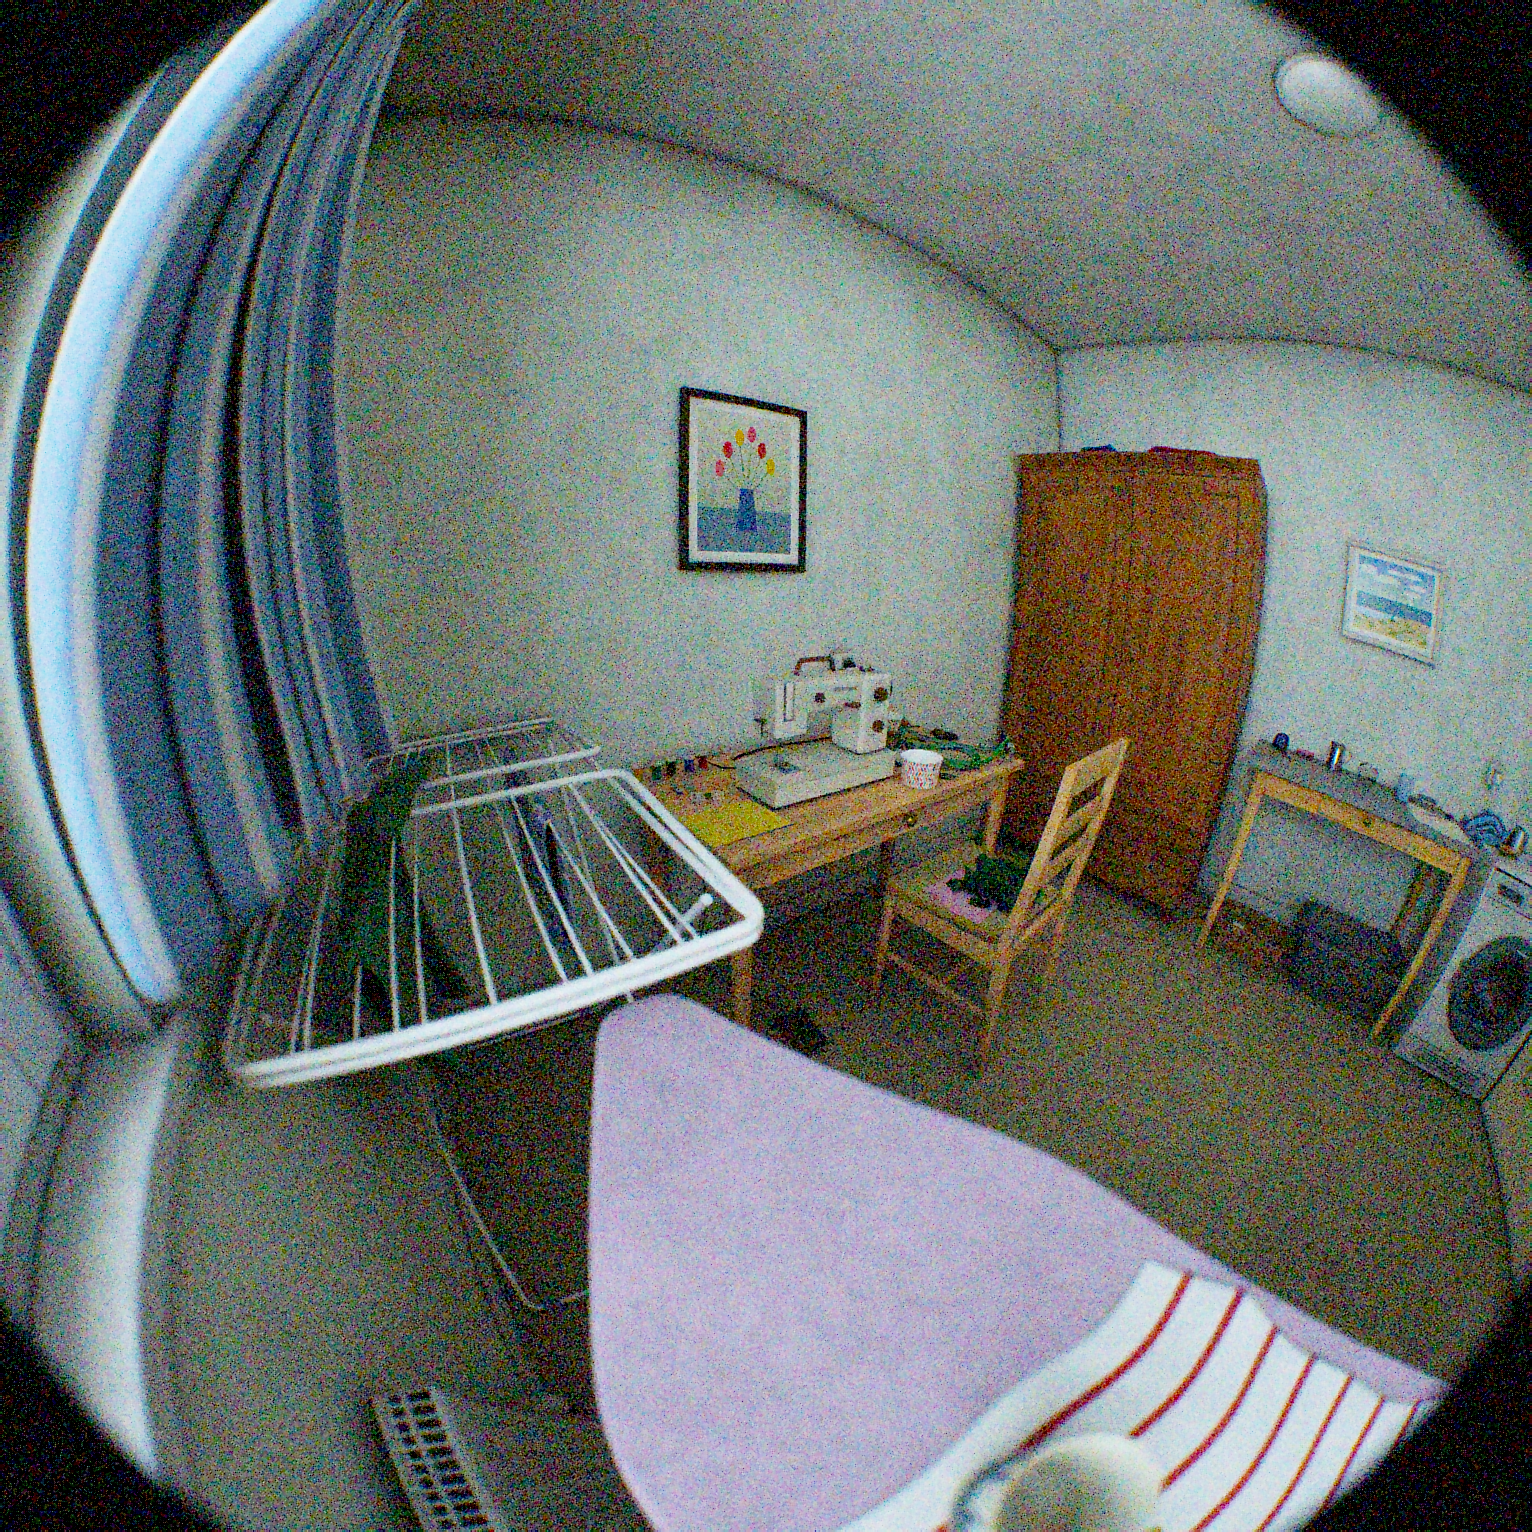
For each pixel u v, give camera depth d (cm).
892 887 142.9
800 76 49.6
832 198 107.0
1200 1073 109.3
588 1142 108.3
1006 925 112.9
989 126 57.5
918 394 157.7
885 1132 33.9
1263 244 52.3
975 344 164.7
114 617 12.2
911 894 138.7
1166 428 165.7
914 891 139.7
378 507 87.6
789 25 30.9
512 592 112.3
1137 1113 103.5
